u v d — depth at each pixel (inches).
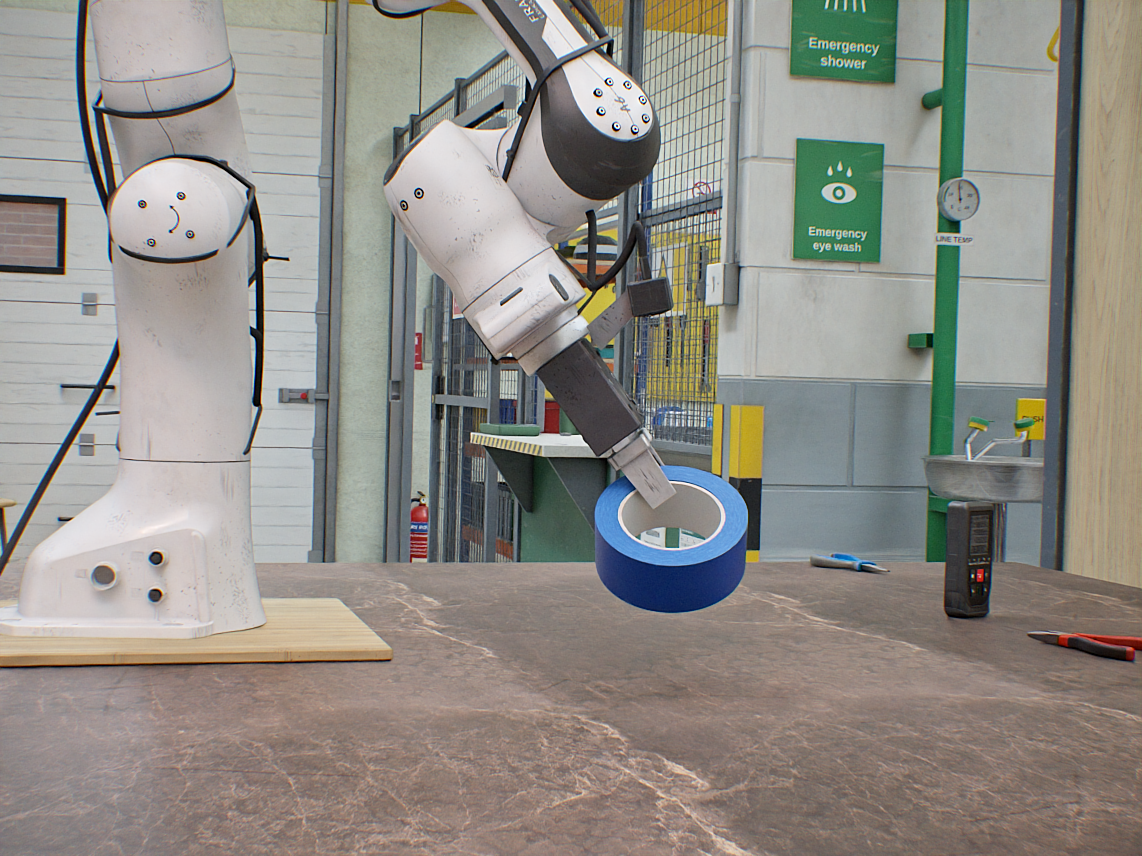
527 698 48.09
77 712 44.40
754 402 139.55
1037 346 146.32
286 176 345.95
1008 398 145.71
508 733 43.25
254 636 55.32
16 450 333.93
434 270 52.64
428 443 358.33
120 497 55.99
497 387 253.03
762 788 38.09
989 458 135.78
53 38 333.01
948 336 138.20
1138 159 88.42
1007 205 145.03
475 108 265.38
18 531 57.11
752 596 73.08
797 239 139.78
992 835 34.62
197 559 55.22
